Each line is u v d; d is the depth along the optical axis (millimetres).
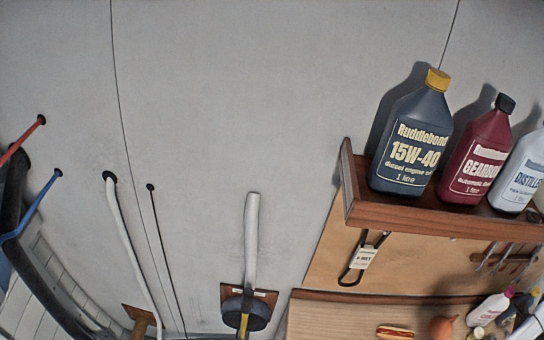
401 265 865
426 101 442
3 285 452
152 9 489
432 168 504
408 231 510
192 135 661
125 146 700
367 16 467
